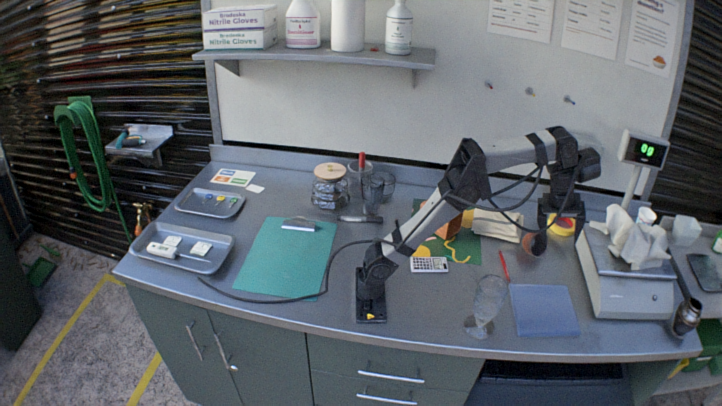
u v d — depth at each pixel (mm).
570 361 848
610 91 1125
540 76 1171
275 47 1189
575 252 1157
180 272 1062
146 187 1903
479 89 1247
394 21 1058
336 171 1294
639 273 911
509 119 1277
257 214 1301
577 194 899
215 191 1386
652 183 1242
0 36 1768
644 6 925
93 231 2326
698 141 1202
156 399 1569
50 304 1941
